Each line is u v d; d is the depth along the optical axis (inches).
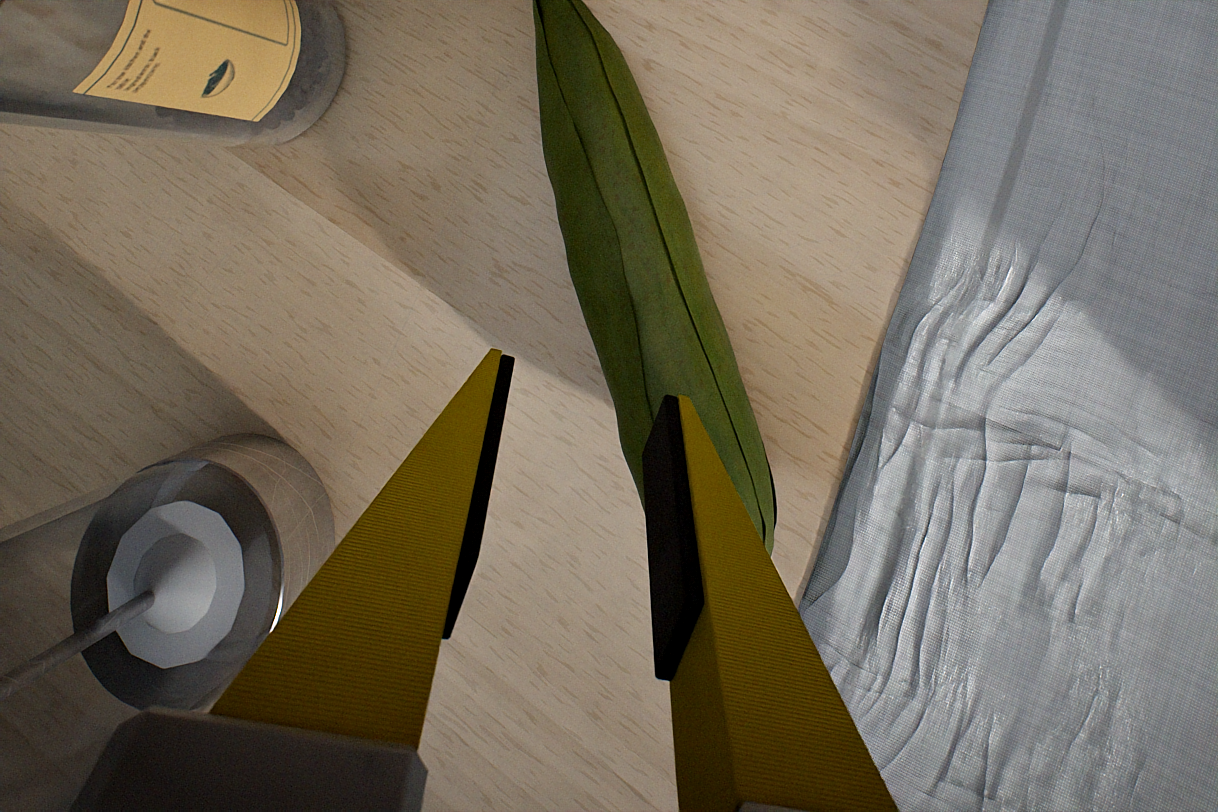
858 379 8.77
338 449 9.45
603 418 9.08
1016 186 8.87
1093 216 8.70
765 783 2.63
